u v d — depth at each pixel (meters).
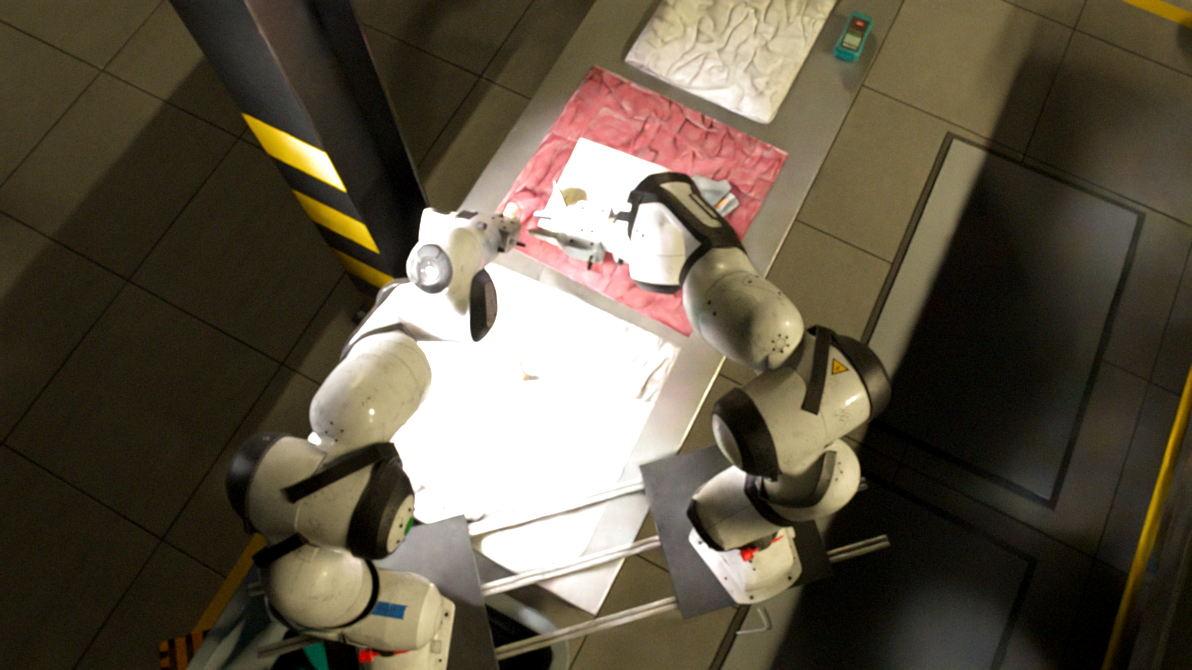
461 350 1.777
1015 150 2.964
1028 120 3.005
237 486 0.972
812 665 2.368
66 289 2.752
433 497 1.674
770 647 2.383
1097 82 3.064
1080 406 2.639
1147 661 2.003
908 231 2.845
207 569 2.453
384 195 2.191
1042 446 2.588
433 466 1.696
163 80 3.035
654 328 1.803
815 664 2.369
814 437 0.992
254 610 1.708
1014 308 2.745
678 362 1.777
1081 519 2.521
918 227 2.844
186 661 2.225
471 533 1.633
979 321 2.728
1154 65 3.093
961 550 2.479
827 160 2.941
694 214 1.189
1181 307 2.761
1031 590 2.450
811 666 2.367
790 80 2.017
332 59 1.719
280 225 2.838
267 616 1.773
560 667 1.625
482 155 2.937
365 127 1.955
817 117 1.988
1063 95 3.043
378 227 2.241
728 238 1.136
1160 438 2.609
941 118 3.005
